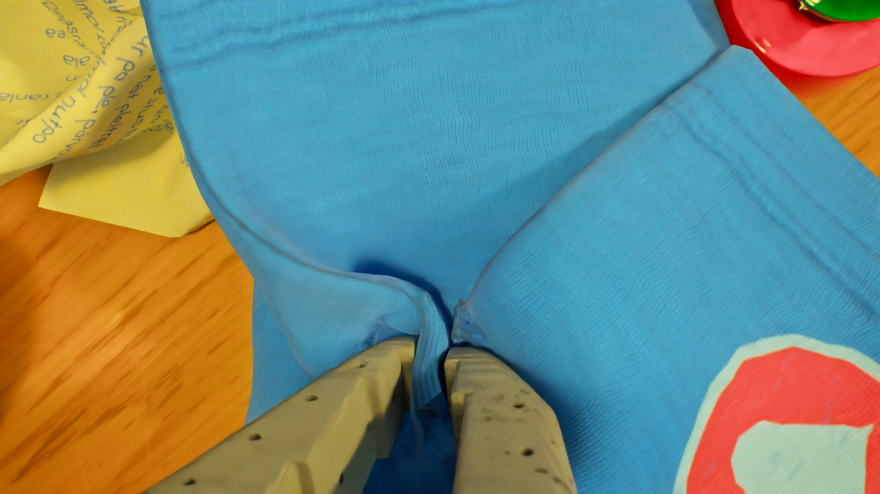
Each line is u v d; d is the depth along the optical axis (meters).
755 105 0.122
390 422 0.109
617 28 0.128
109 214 0.172
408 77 0.129
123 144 0.174
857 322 0.109
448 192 0.124
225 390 0.170
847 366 0.107
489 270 0.107
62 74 0.170
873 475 0.103
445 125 0.126
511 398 0.096
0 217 0.181
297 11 0.128
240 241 0.115
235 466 0.086
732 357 0.104
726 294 0.107
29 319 0.179
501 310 0.107
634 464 0.098
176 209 0.165
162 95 0.149
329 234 0.132
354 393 0.100
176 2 0.120
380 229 0.131
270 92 0.126
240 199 0.117
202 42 0.121
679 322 0.102
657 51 0.127
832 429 0.104
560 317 0.101
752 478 0.103
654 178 0.109
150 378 0.174
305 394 0.100
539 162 0.120
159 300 0.173
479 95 0.126
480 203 0.121
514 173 0.121
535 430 0.089
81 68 0.172
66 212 0.168
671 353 0.100
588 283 0.100
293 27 0.128
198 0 0.122
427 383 0.110
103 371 0.176
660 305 0.101
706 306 0.104
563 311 0.101
